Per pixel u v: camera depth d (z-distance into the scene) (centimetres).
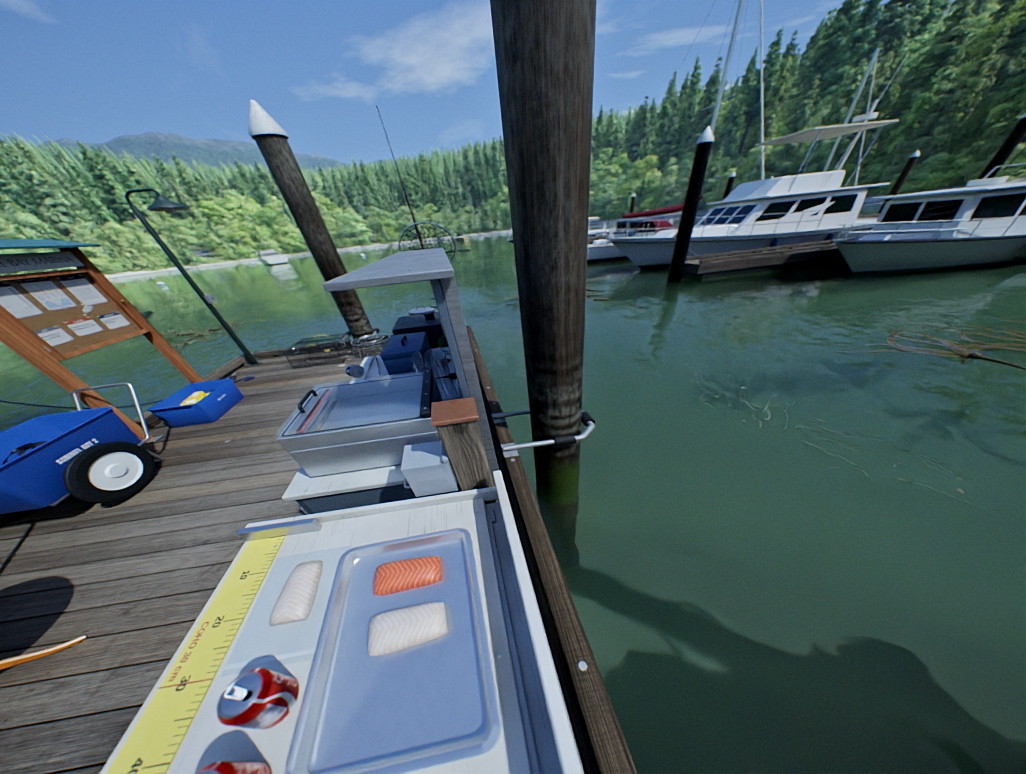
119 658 124.5
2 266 212.5
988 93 4342.3
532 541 140.7
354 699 48.7
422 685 49.4
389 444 96.2
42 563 169.6
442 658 52.3
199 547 169.1
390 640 53.8
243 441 261.8
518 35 94.0
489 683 46.9
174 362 323.8
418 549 71.1
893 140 4637.8
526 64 97.1
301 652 55.2
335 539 76.1
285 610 60.1
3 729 109.2
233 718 41.7
